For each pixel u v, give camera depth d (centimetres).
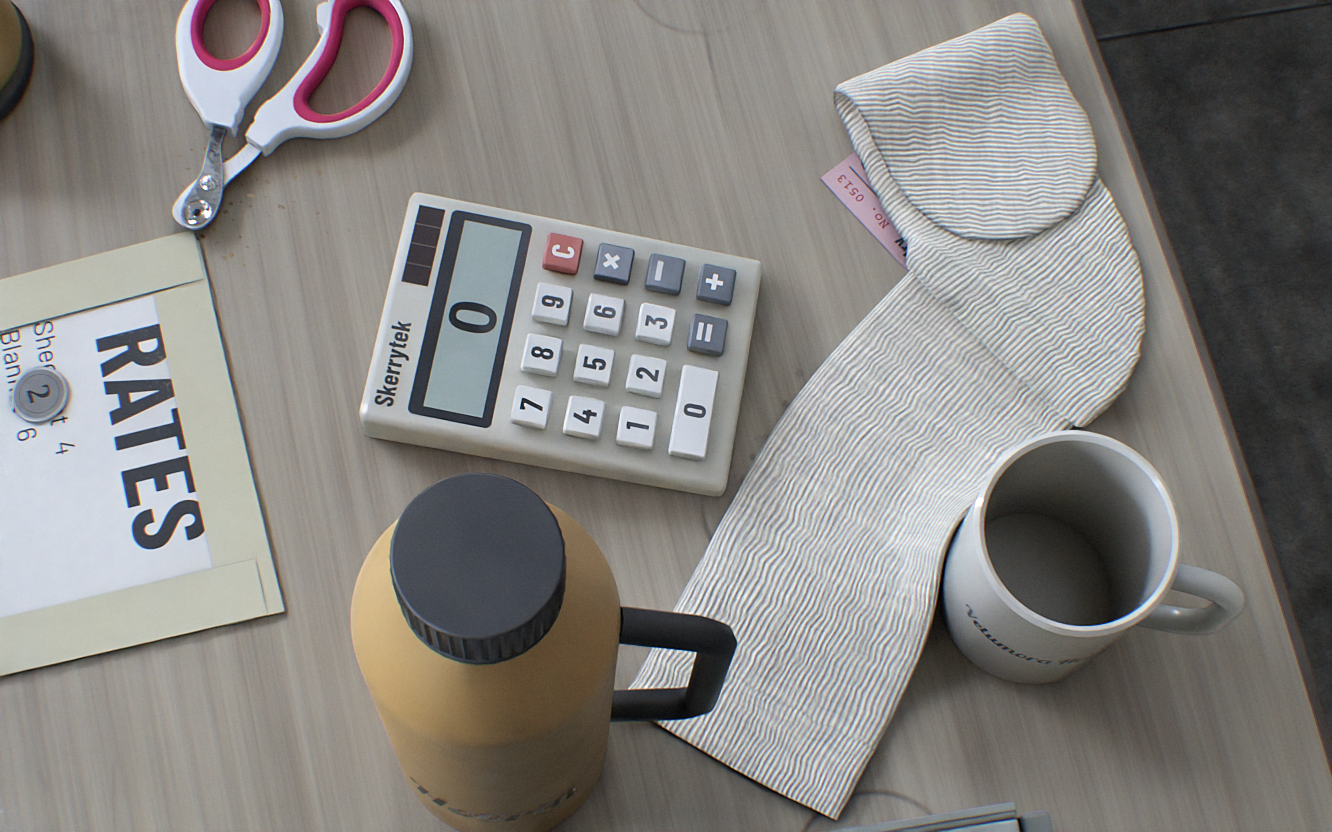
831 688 82.7
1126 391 87.9
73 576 83.6
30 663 82.1
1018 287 88.1
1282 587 85.1
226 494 84.9
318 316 87.9
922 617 82.8
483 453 85.1
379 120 91.2
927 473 85.8
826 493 85.5
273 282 88.4
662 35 93.1
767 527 84.9
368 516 85.0
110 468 85.2
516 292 86.2
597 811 81.2
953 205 89.8
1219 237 192.8
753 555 84.5
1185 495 86.4
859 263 89.5
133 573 83.7
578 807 80.3
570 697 61.6
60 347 87.0
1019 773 82.1
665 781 81.7
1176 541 75.9
